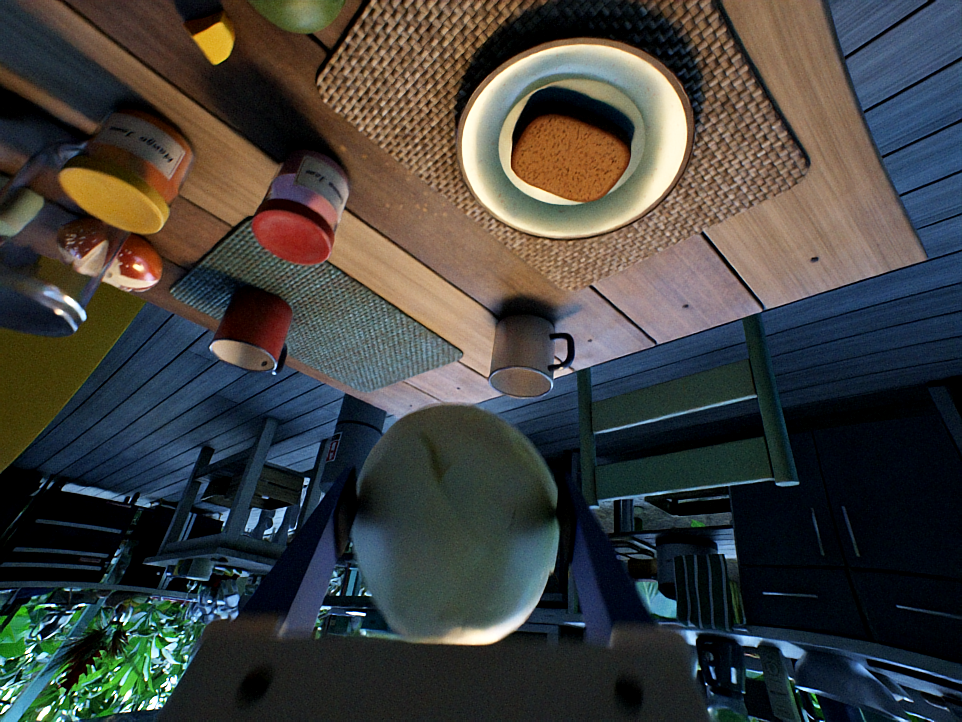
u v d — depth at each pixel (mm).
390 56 412
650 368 2164
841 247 529
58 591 5007
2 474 4826
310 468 4013
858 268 551
